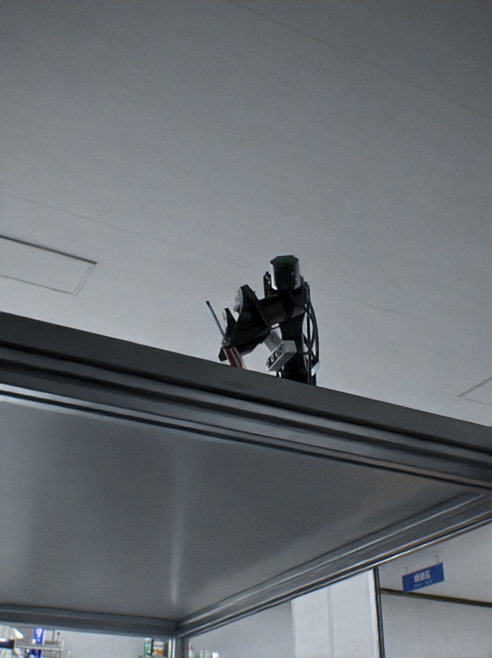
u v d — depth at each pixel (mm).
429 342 4012
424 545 1271
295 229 3219
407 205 3086
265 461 1070
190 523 1314
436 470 983
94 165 2899
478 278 3516
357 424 959
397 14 2335
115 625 1967
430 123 2711
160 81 2557
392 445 978
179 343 4032
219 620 1815
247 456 1055
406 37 2405
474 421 4848
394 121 2703
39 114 2683
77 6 2316
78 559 1516
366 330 3912
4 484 1154
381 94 2600
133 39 2416
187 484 1150
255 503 1223
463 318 3810
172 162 2883
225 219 3166
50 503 1228
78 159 2872
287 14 2336
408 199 3055
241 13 2334
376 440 965
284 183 2979
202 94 2604
